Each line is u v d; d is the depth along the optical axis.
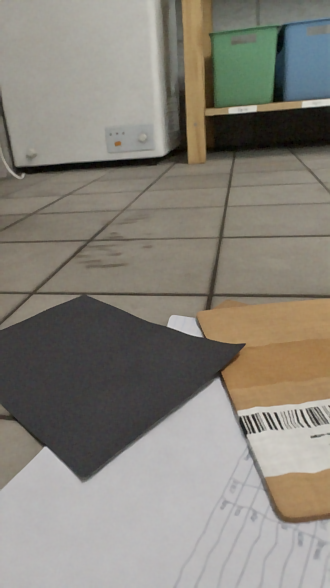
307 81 1.240
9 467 0.232
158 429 0.242
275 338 0.314
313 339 0.308
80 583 0.168
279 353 0.295
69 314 0.402
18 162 1.484
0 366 0.329
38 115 1.395
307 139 1.736
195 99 1.274
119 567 0.173
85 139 1.395
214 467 0.214
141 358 0.314
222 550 0.173
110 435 0.241
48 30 1.273
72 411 0.266
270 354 0.295
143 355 0.318
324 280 0.425
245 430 0.230
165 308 0.399
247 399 0.254
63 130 1.398
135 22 1.212
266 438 0.223
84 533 0.188
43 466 0.228
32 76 1.344
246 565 0.166
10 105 1.401
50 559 0.179
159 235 0.630
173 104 1.550
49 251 0.606
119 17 1.215
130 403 0.267
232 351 0.293
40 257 0.583
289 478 0.198
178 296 0.422
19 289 0.479
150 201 0.868
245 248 0.539
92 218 0.774
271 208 0.722
